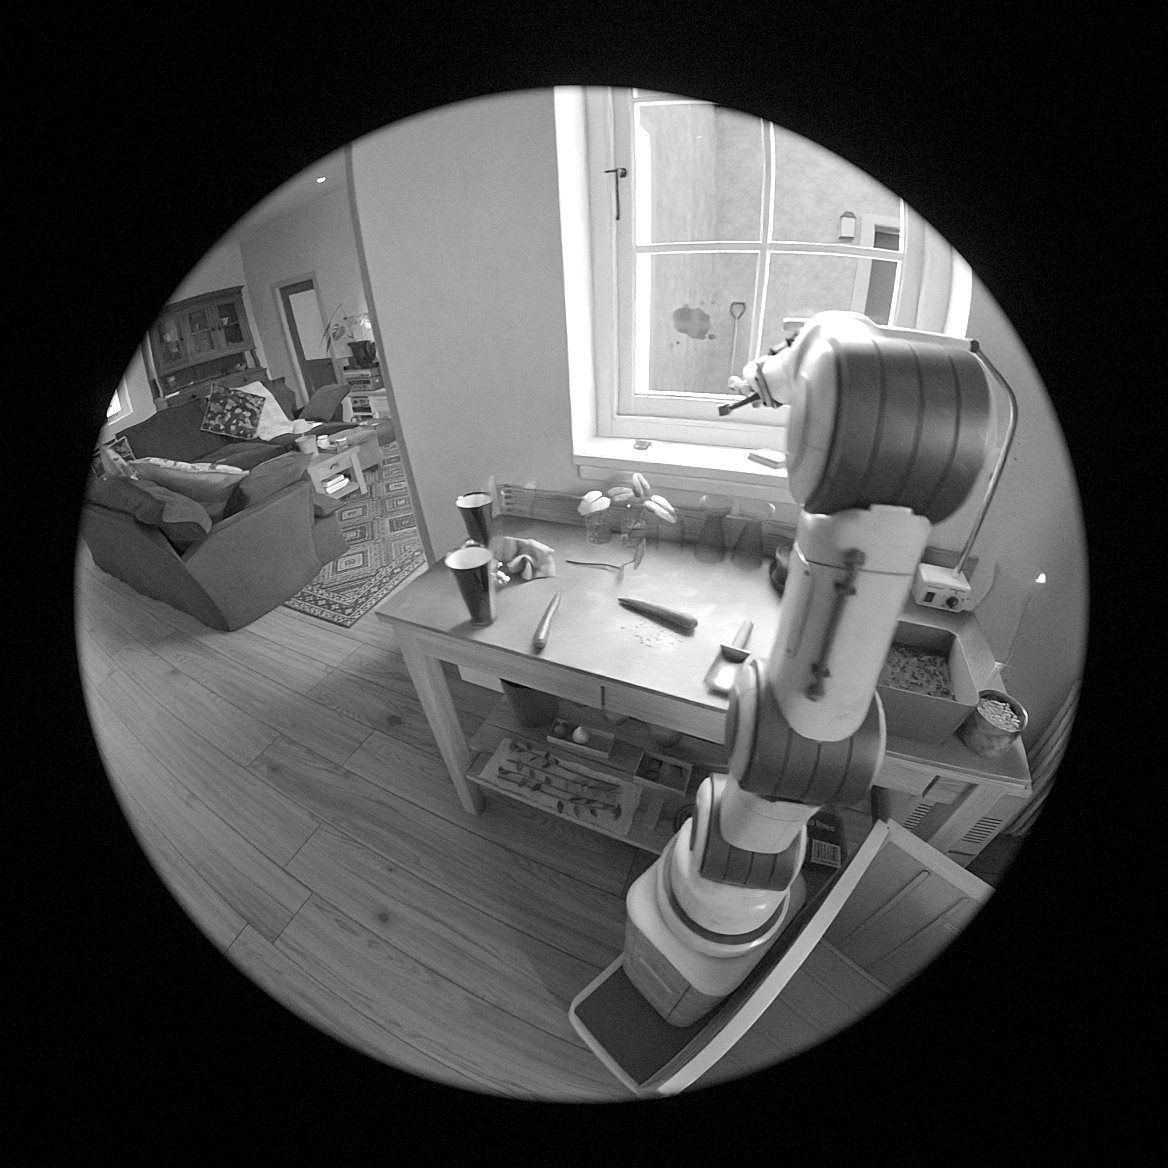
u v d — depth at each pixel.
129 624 2.375
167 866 1.203
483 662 0.918
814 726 0.313
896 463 0.219
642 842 1.099
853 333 0.303
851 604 0.270
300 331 5.610
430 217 0.928
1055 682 0.912
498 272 0.950
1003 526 0.812
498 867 1.279
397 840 1.350
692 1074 0.421
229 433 4.036
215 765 1.571
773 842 0.427
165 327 4.475
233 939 1.049
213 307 4.766
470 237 0.926
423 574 1.035
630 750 1.329
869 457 0.222
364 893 1.210
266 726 1.738
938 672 0.620
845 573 0.264
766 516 1.025
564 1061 0.868
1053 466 0.702
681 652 0.780
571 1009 0.846
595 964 1.056
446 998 0.989
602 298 1.042
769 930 0.561
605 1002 0.853
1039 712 0.972
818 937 0.545
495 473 1.271
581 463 1.127
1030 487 0.748
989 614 0.918
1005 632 0.920
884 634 0.277
